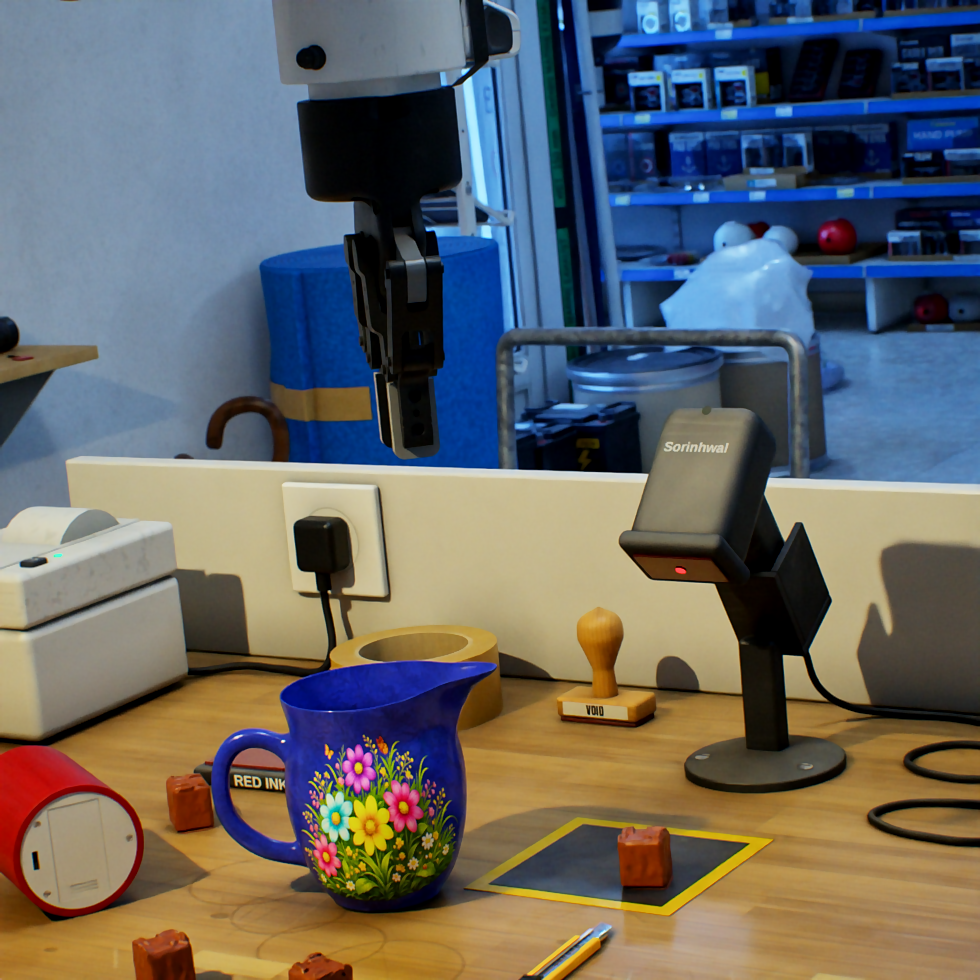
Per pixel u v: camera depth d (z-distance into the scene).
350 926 1.423
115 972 1.387
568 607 1.847
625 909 1.409
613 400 6.673
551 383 6.936
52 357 3.367
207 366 3.901
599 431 6.475
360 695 1.490
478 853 1.521
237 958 1.391
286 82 1.226
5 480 3.545
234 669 1.964
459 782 1.437
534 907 1.426
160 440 3.815
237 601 2.008
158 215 3.796
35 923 1.472
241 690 1.918
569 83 7.840
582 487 1.819
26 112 3.558
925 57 9.244
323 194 1.229
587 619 1.743
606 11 7.848
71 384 3.650
